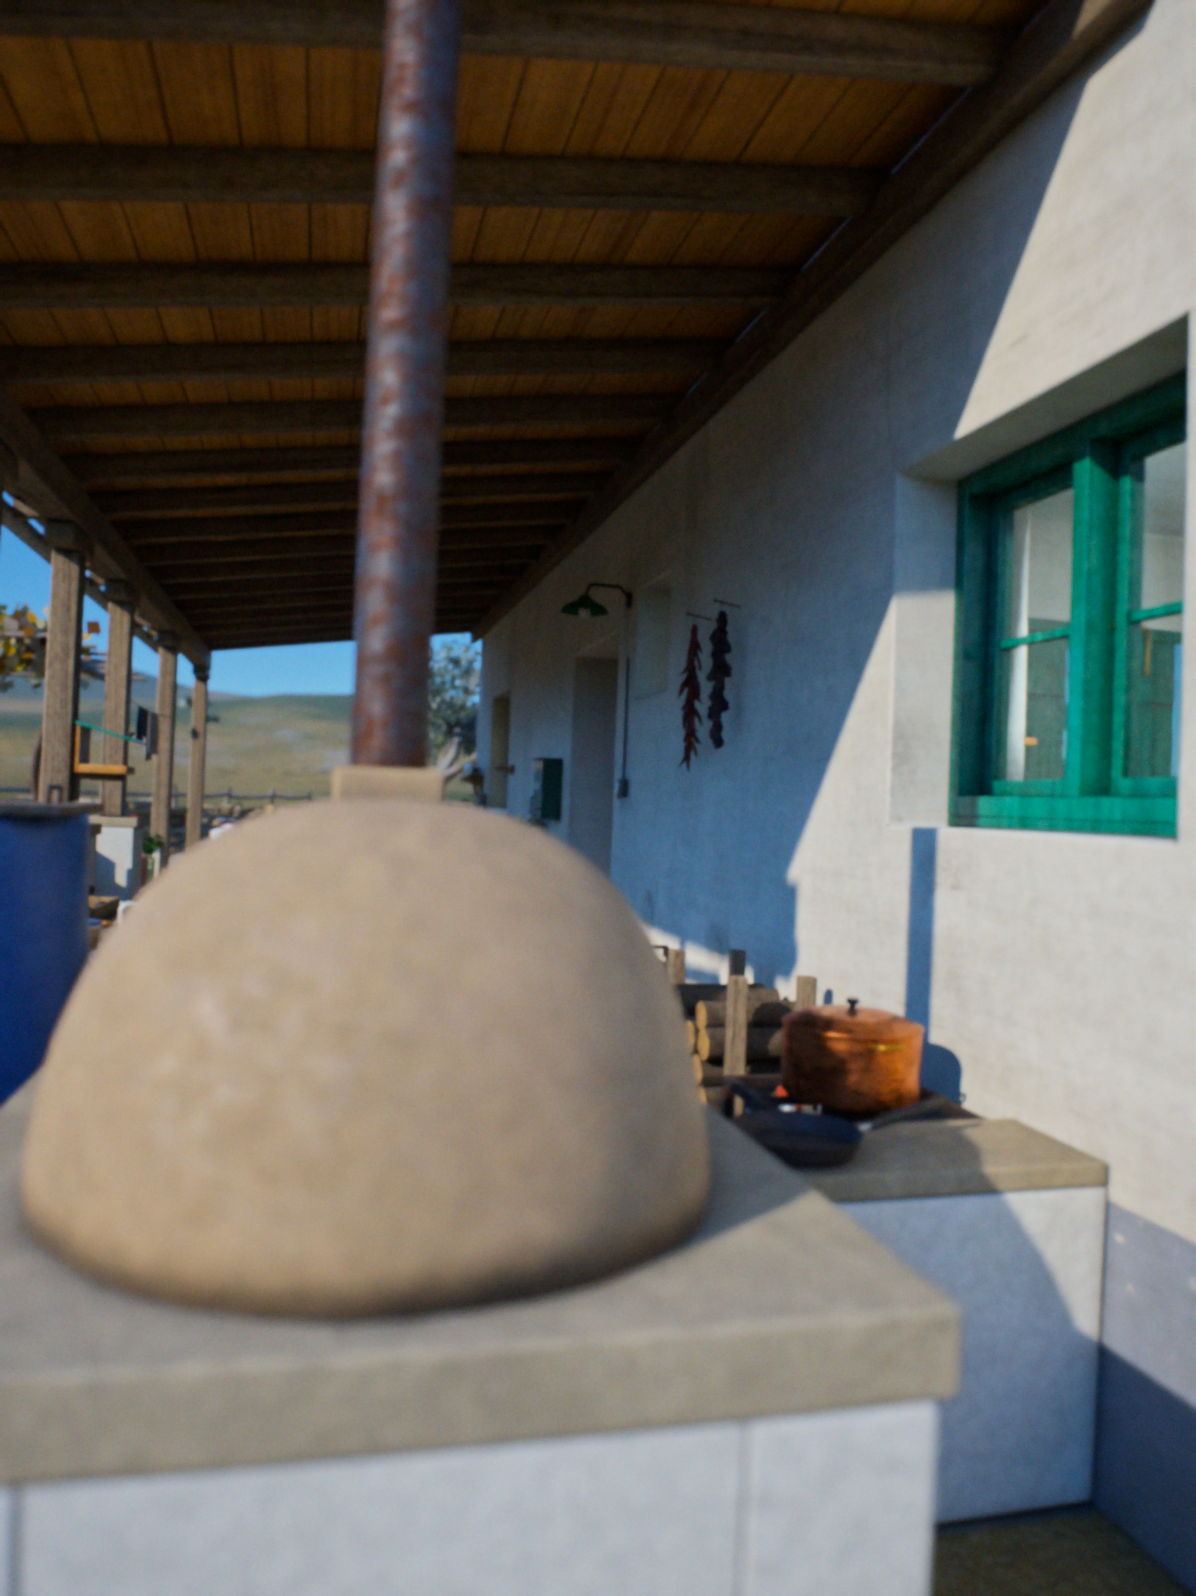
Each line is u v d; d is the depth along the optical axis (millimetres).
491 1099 1042
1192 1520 1758
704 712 4261
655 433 4810
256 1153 994
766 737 3654
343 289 3137
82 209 2704
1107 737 2401
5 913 2055
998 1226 1931
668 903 4593
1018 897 2299
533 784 7640
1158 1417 1845
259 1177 988
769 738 3629
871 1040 2273
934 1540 1871
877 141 2768
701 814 4244
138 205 2716
